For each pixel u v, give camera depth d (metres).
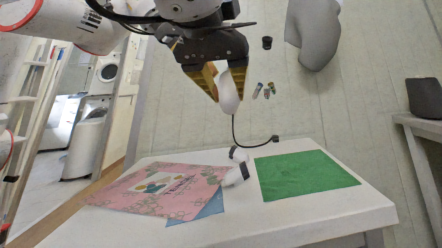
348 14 1.073
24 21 0.266
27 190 1.930
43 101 1.433
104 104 3.509
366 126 0.855
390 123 0.879
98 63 3.745
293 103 0.839
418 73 1.005
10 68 0.462
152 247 0.287
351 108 0.875
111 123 2.285
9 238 1.301
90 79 4.118
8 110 1.250
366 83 0.934
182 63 0.255
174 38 0.328
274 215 0.339
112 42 0.398
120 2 0.391
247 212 0.351
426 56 1.055
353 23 1.055
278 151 0.634
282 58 0.909
